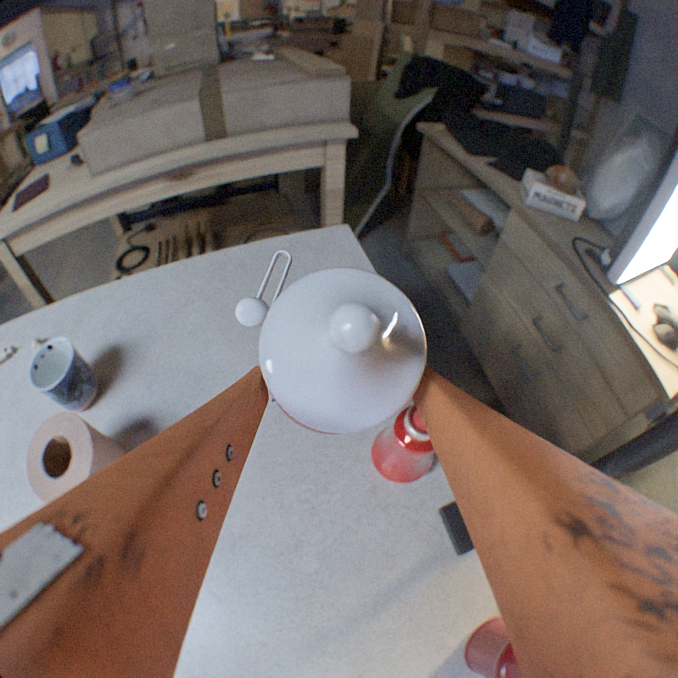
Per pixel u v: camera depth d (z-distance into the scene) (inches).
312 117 25.18
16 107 155.98
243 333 18.37
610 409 26.04
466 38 47.99
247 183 83.85
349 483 13.93
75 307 19.20
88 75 118.07
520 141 38.00
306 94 23.23
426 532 12.64
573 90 59.63
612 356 25.13
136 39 173.78
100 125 18.47
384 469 12.87
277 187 64.98
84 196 20.66
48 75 101.31
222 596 10.60
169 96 21.15
